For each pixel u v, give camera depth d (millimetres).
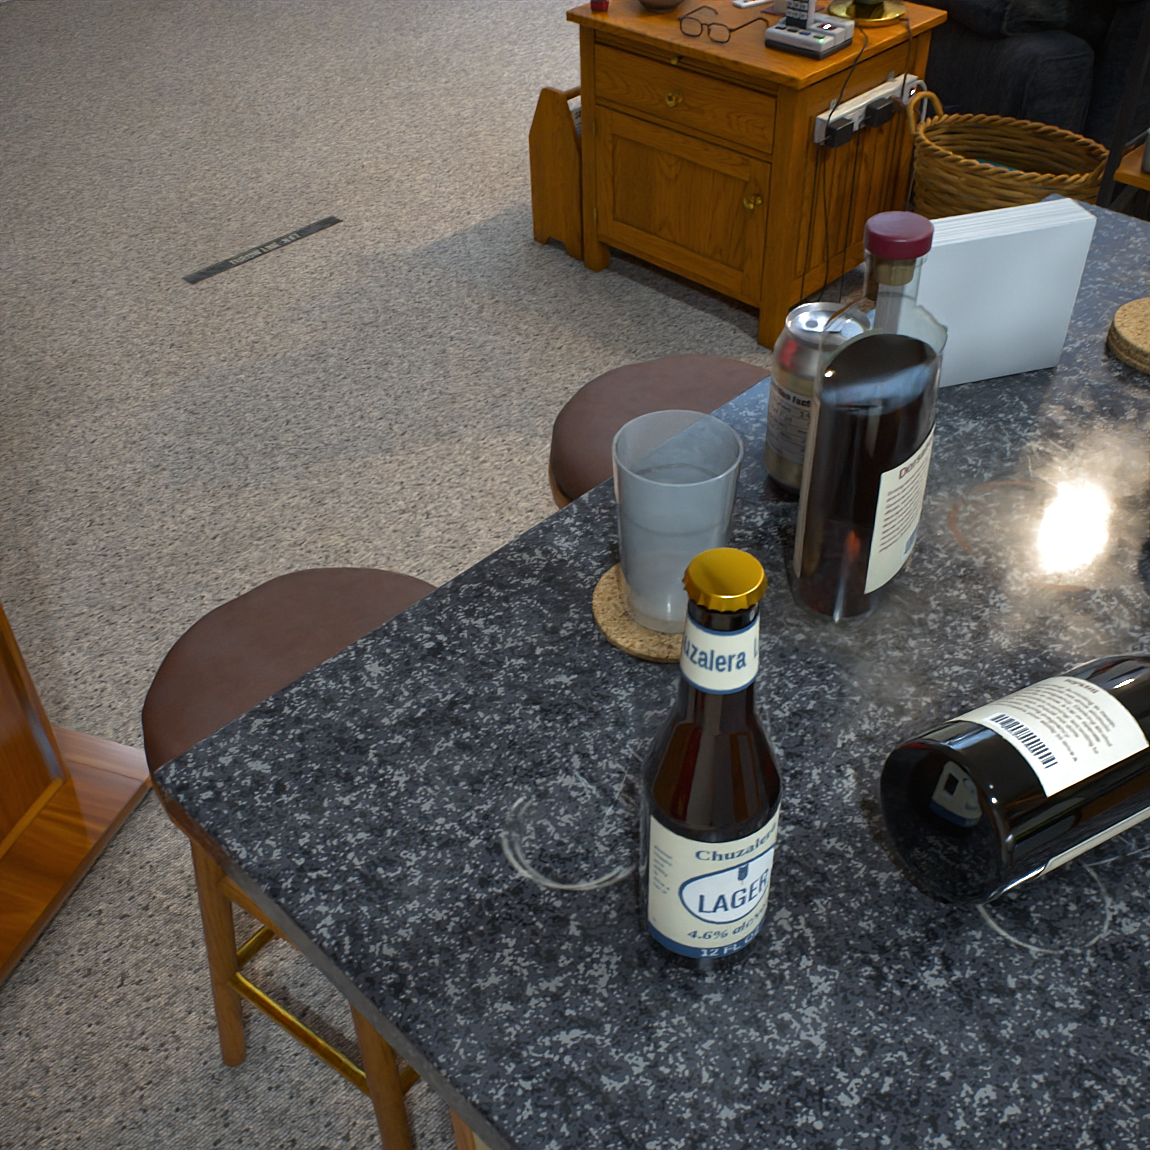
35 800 1755
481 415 2574
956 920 609
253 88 4017
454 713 722
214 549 2275
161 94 4002
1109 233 1141
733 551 470
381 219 3274
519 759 694
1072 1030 565
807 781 676
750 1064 557
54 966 1639
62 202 3413
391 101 3896
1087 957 592
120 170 3562
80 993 1608
